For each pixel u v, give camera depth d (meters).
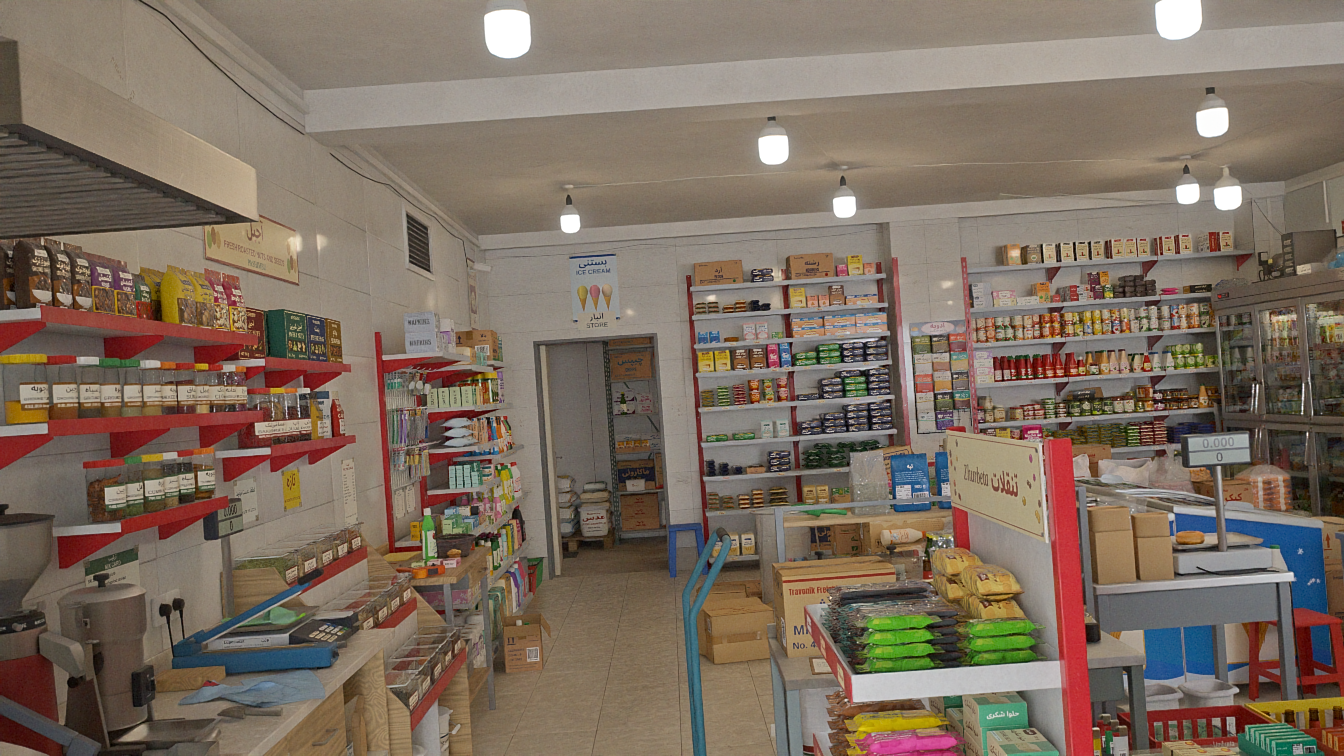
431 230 7.781
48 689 2.309
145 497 3.027
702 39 4.805
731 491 10.280
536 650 6.856
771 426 10.008
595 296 10.290
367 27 4.365
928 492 3.852
